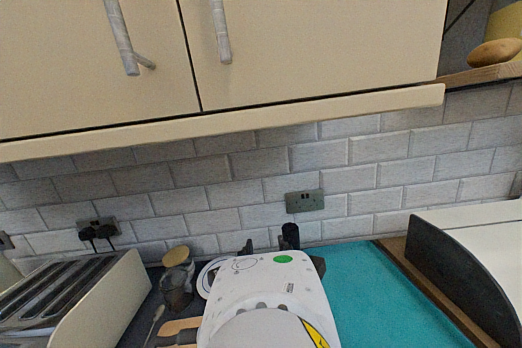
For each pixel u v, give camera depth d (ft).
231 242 2.162
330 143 1.829
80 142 0.665
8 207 1.951
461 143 1.863
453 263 1.370
